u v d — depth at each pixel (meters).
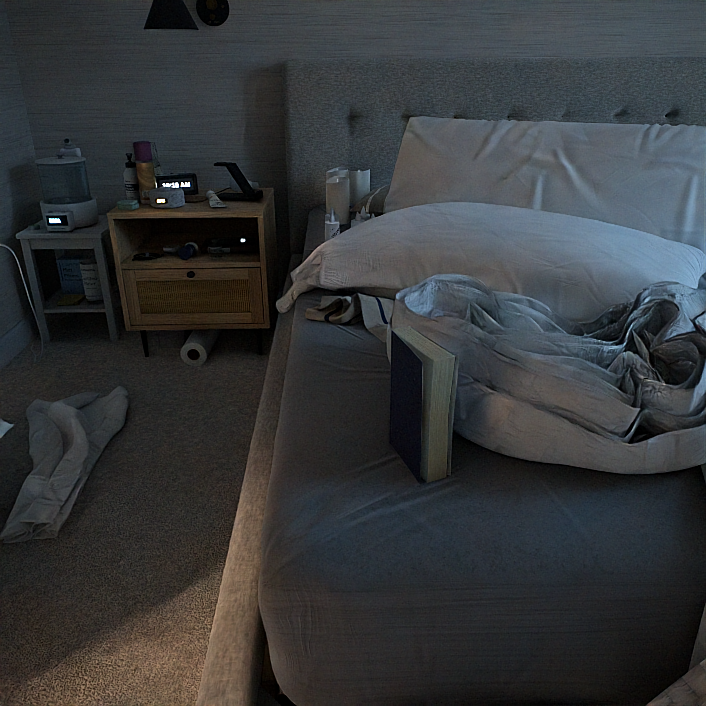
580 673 0.768
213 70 2.459
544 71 2.378
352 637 0.740
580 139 1.670
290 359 1.241
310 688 0.776
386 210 1.927
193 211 2.089
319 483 0.850
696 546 0.743
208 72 2.461
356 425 0.988
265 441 1.327
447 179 1.804
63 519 1.453
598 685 0.777
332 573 0.715
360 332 1.328
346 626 0.733
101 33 2.395
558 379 0.826
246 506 1.130
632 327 1.002
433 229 1.449
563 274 1.285
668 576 0.723
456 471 0.876
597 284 1.254
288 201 2.568
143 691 1.093
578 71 2.383
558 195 1.649
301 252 2.631
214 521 1.497
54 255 2.721
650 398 0.815
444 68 2.363
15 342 2.350
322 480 0.857
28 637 1.196
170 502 1.562
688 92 2.428
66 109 2.499
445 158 1.819
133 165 2.194
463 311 1.095
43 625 1.222
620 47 2.472
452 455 0.912
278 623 0.735
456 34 2.435
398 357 0.858
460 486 0.845
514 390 0.849
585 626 0.741
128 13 2.371
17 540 1.428
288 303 1.605
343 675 0.765
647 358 0.947
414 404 0.826
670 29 2.452
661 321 1.053
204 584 1.316
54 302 2.482
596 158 1.634
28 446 1.794
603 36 2.454
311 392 1.086
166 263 2.154
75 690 1.095
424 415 0.823
